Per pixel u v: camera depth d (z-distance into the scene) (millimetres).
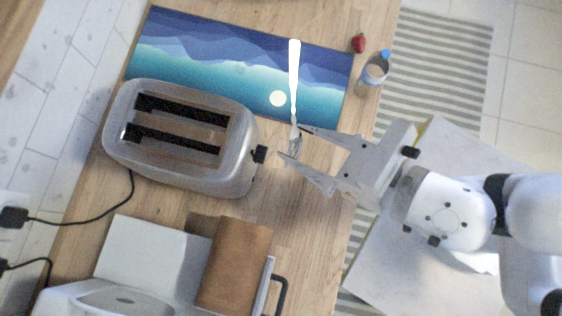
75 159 778
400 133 416
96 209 792
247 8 902
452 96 1824
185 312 666
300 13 900
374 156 416
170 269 736
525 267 532
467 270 766
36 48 594
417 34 1897
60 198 762
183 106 661
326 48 876
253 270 649
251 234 657
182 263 738
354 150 495
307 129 568
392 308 775
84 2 678
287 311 751
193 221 788
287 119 836
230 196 745
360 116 844
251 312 651
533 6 1944
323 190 505
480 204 409
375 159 413
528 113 1813
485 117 1806
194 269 736
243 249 652
